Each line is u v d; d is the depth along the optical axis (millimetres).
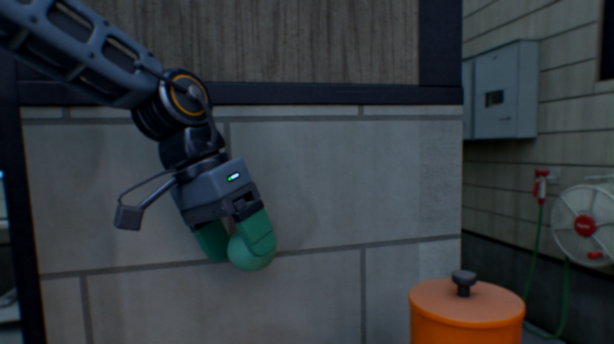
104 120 476
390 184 591
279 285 560
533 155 1891
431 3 578
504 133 1895
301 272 567
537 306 1919
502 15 2038
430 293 436
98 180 482
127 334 510
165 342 524
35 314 479
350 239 582
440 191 615
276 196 545
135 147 489
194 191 423
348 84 558
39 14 307
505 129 1887
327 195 565
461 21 595
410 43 576
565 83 1695
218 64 506
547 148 1808
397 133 585
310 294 574
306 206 558
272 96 525
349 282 589
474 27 2262
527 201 1945
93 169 479
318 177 559
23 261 470
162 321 520
